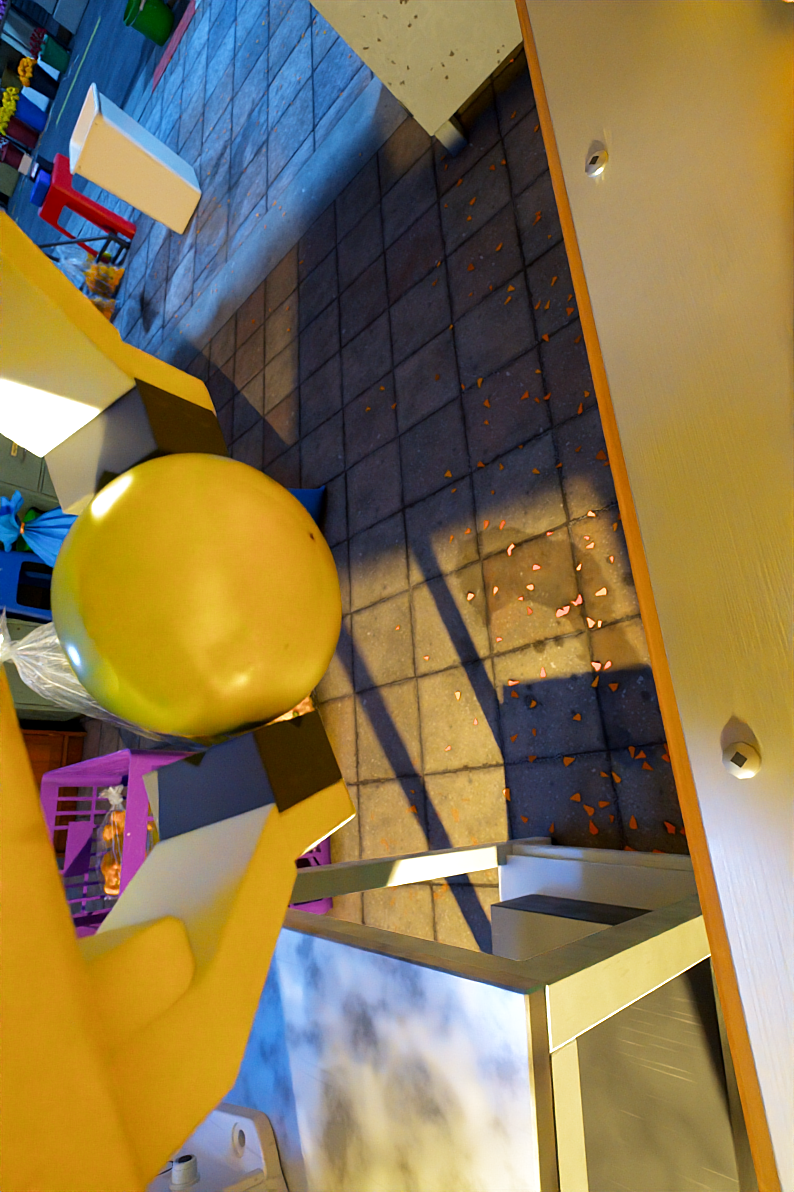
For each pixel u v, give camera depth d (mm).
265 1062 377
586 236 133
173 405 76
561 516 1089
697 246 114
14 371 68
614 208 129
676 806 857
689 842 97
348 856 1311
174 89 3613
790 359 98
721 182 113
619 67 136
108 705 62
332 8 1216
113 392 72
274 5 2665
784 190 104
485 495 1229
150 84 4077
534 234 1272
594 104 139
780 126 107
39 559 2568
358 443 1580
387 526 1431
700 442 106
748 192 109
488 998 277
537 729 1040
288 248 2098
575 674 1009
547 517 1110
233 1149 368
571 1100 273
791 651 90
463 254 1424
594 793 946
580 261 135
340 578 1524
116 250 3883
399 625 1337
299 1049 358
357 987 335
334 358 1745
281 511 66
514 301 1276
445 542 1284
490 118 1449
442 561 1280
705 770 95
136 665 57
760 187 107
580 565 1040
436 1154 280
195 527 58
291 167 2212
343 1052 333
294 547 64
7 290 61
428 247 1526
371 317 1649
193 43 3506
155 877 64
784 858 86
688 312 112
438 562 1288
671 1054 582
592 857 792
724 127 114
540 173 1294
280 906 58
